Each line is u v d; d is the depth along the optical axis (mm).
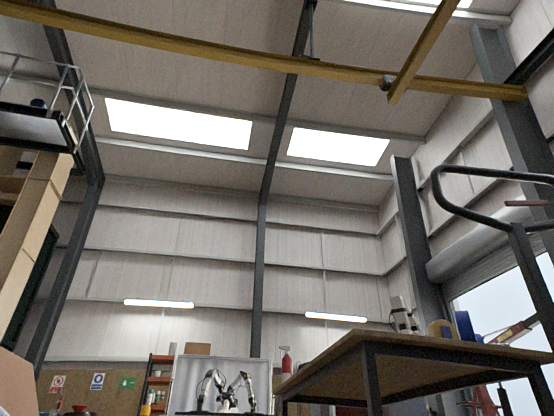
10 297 6997
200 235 10953
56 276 9156
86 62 8599
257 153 10570
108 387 8623
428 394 1997
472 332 1398
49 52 8470
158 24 7897
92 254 10206
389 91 6272
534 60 6339
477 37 7472
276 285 10578
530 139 6352
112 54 8427
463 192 8293
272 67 6072
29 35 8218
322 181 11447
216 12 7682
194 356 5527
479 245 7049
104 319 9473
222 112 9376
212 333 9682
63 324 9301
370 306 10737
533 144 6304
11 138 8045
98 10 7756
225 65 8527
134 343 9310
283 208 11875
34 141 8087
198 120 9750
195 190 11532
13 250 7071
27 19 5672
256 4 7554
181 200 11425
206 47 6002
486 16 7690
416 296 8354
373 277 11197
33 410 1581
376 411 1257
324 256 11271
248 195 11739
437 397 7432
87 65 8652
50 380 8552
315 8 7028
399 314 1791
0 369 1382
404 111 9455
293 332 10021
